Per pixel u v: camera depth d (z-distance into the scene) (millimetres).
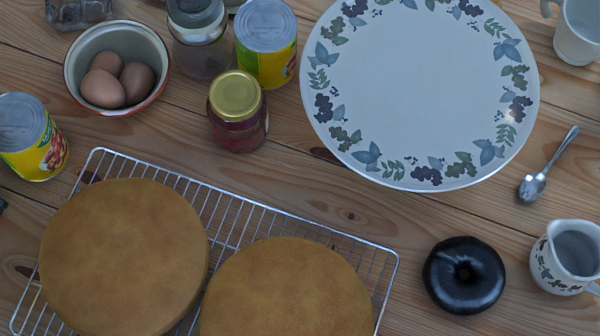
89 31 936
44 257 848
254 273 843
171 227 860
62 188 931
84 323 824
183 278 841
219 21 878
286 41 888
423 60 892
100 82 895
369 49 896
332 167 945
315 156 951
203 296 847
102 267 842
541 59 999
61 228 858
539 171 946
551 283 848
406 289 895
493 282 861
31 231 912
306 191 934
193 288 842
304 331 822
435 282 864
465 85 882
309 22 1012
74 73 930
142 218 862
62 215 864
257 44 886
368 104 872
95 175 937
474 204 931
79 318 826
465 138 860
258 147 952
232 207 926
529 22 1017
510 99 877
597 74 993
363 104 872
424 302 890
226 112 851
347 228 919
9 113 854
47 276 840
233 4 1006
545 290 877
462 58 894
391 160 850
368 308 838
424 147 856
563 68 995
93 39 944
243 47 893
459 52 896
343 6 914
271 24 895
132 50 970
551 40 1009
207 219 920
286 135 958
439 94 878
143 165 942
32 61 989
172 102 971
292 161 947
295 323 824
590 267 878
